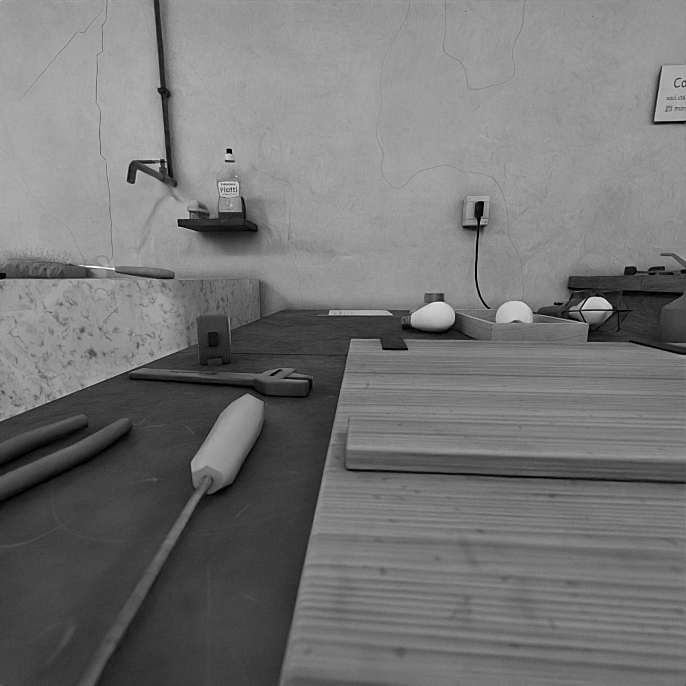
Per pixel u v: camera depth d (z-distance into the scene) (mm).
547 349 423
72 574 126
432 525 122
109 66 1090
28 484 173
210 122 1097
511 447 153
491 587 98
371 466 154
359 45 1032
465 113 1045
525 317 583
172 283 645
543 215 1080
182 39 1061
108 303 651
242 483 182
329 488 143
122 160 1138
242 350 514
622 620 88
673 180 1040
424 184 1088
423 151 1071
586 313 656
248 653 100
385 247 1131
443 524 123
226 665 97
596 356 386
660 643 83
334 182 1104
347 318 920
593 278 983
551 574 102
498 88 1027
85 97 1111
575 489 143
